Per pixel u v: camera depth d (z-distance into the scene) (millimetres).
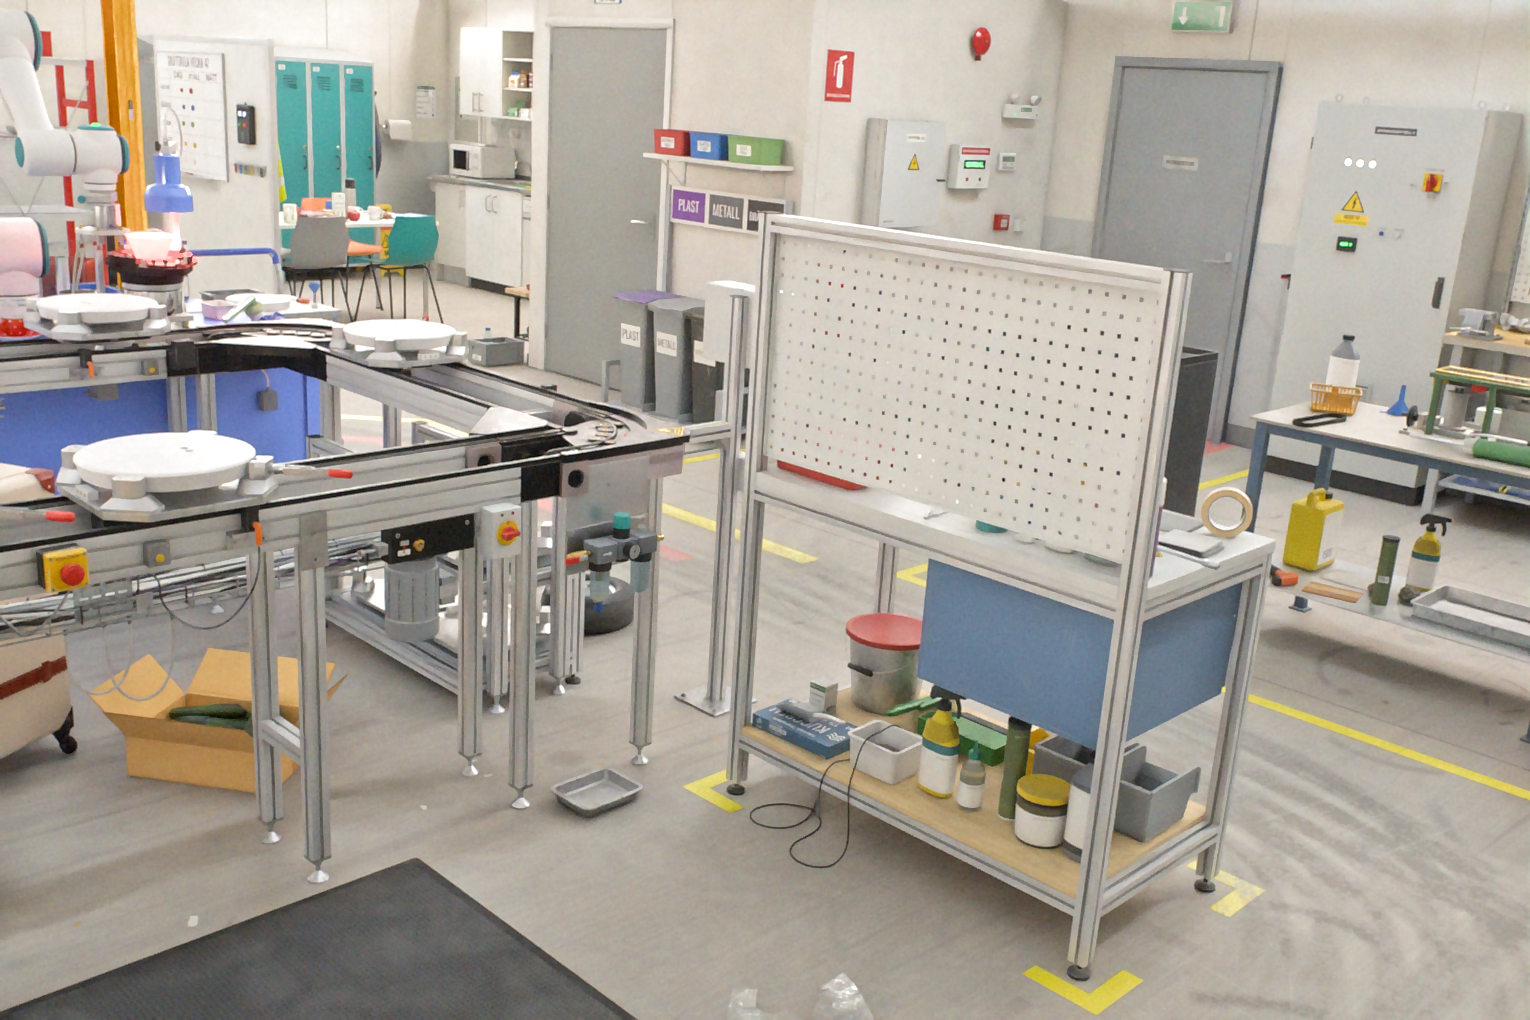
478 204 12006
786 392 3424
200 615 4719
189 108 9480
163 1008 2749
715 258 7794
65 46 10735
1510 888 3528
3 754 3527
